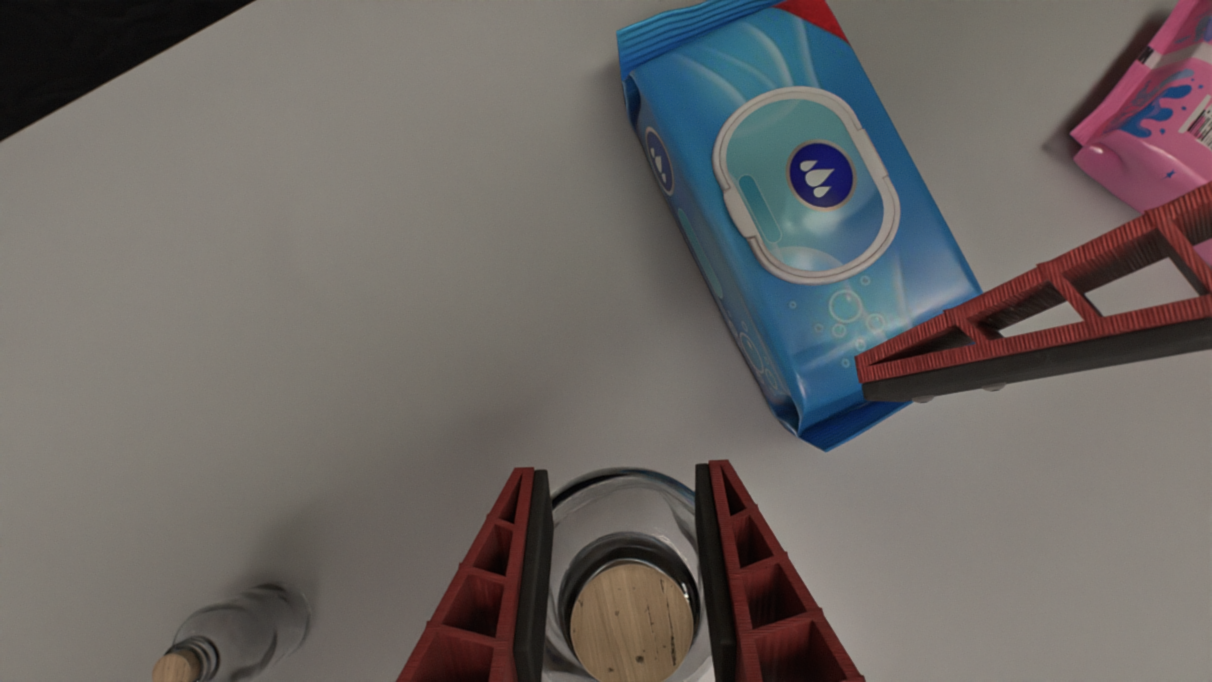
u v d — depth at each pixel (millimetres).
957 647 407
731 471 115
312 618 409
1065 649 407
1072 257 74
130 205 438
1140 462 420
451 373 426
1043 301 84
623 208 438
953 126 444
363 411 423
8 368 426
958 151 442
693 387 425
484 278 433
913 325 365
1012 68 449
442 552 413
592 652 96
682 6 454
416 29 452
